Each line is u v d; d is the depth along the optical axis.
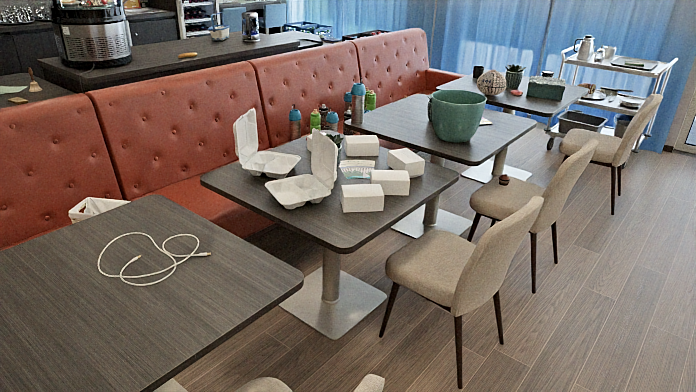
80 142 2.447
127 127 2.620
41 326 1.371
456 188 3.901
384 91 4.322
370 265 2.943
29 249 1.699
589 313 2.615
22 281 1.543
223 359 2.257
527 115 5.513
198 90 2.921
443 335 2.437
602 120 4.606
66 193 2.421
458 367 2.118
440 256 2.222
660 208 3.701
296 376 2.182
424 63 4.782
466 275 1.877
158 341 1.334
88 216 2.225
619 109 4.176
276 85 3.377
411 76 4.618
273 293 1.527
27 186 2.286
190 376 2.164
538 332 2.475
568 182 2.467
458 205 3.649
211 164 3.037
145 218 1.906
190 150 2.916
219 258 1.684
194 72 2.950
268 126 3.371
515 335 2.451
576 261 3.044
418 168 2.296
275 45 4.379
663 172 4.302
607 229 3.402
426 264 2.166
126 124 2.614
